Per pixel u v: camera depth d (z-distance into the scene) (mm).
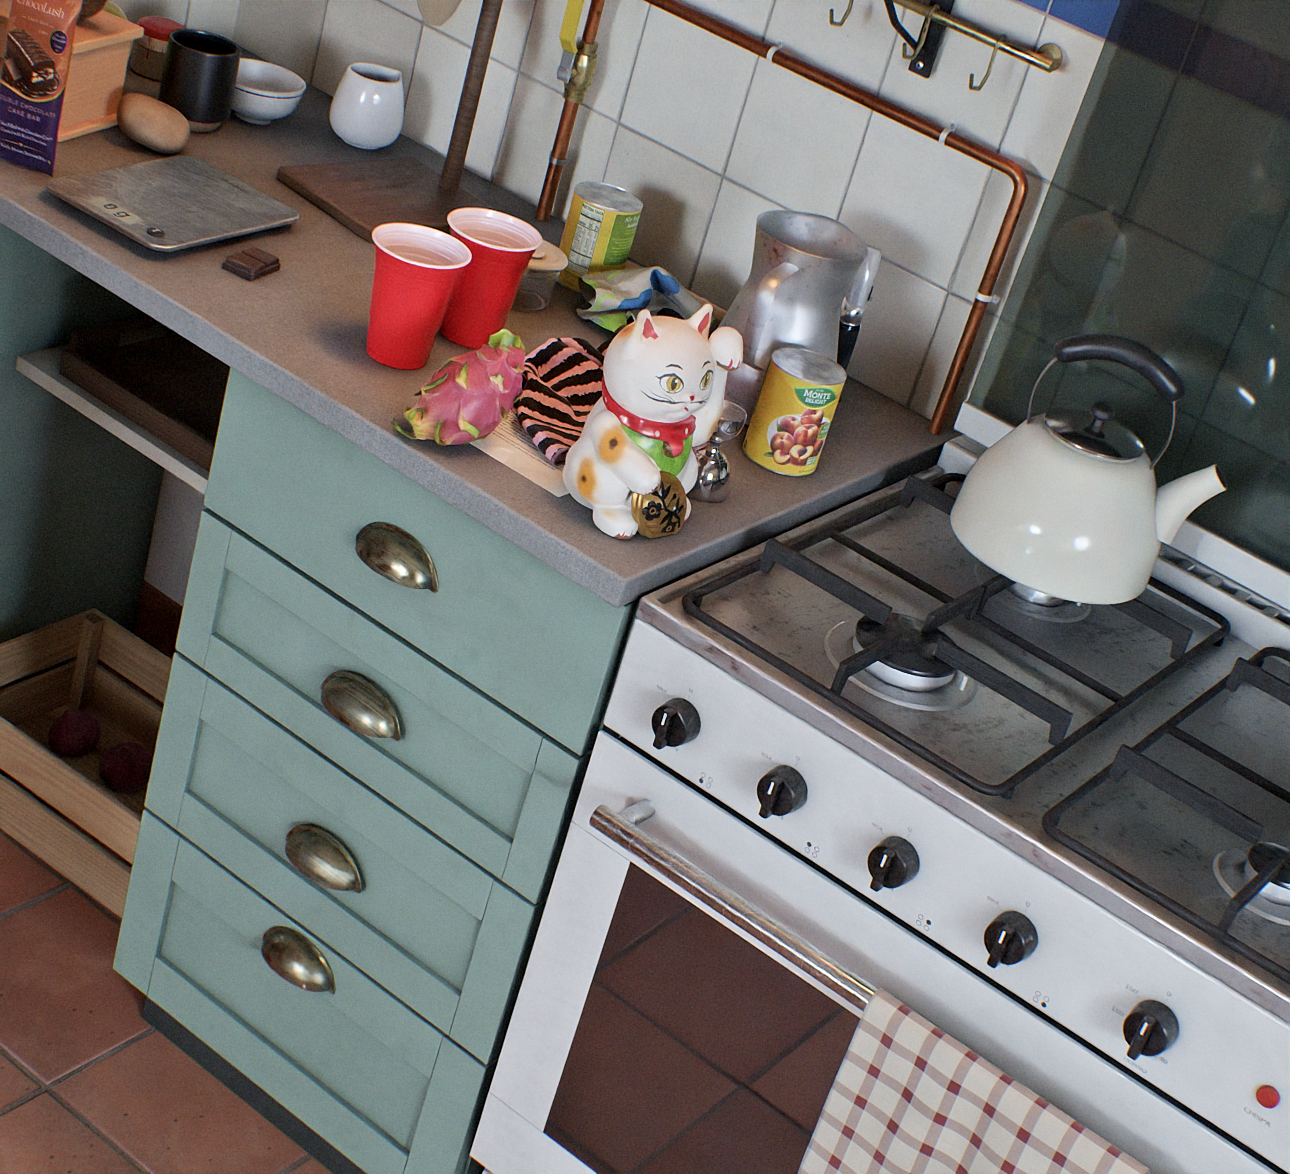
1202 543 2262
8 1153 2431
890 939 1919
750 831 1976
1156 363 2098
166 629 3278
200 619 2322
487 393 2062
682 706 1976
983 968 1879
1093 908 1804
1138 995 1800
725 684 1959
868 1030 1876
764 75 2480
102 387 2796
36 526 3033
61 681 3097
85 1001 2659
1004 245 2320
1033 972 1852
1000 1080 1821
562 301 2460
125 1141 2491
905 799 1881
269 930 2379
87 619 3067
